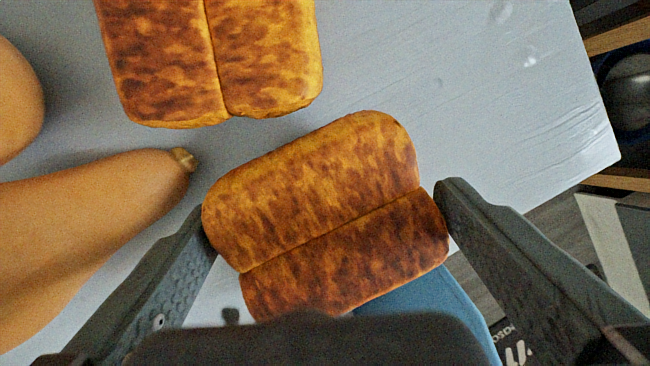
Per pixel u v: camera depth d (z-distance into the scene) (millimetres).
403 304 223
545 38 134
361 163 97
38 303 94
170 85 88
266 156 104
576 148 145
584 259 1012
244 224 97
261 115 99
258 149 133
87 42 120
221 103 92
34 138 113
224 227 97
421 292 217
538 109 140
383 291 107
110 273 138
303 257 101
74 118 125
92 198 96
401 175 100
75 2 118
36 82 105
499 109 139
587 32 877
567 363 54
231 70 90
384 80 132
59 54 120
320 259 102
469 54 133
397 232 102
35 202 91
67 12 118
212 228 97
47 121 124
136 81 87
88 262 102
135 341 65
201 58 88
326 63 129
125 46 85
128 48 85
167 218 135
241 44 88
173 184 110
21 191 92
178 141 130
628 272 928
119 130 127
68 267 97
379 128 96
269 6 87
